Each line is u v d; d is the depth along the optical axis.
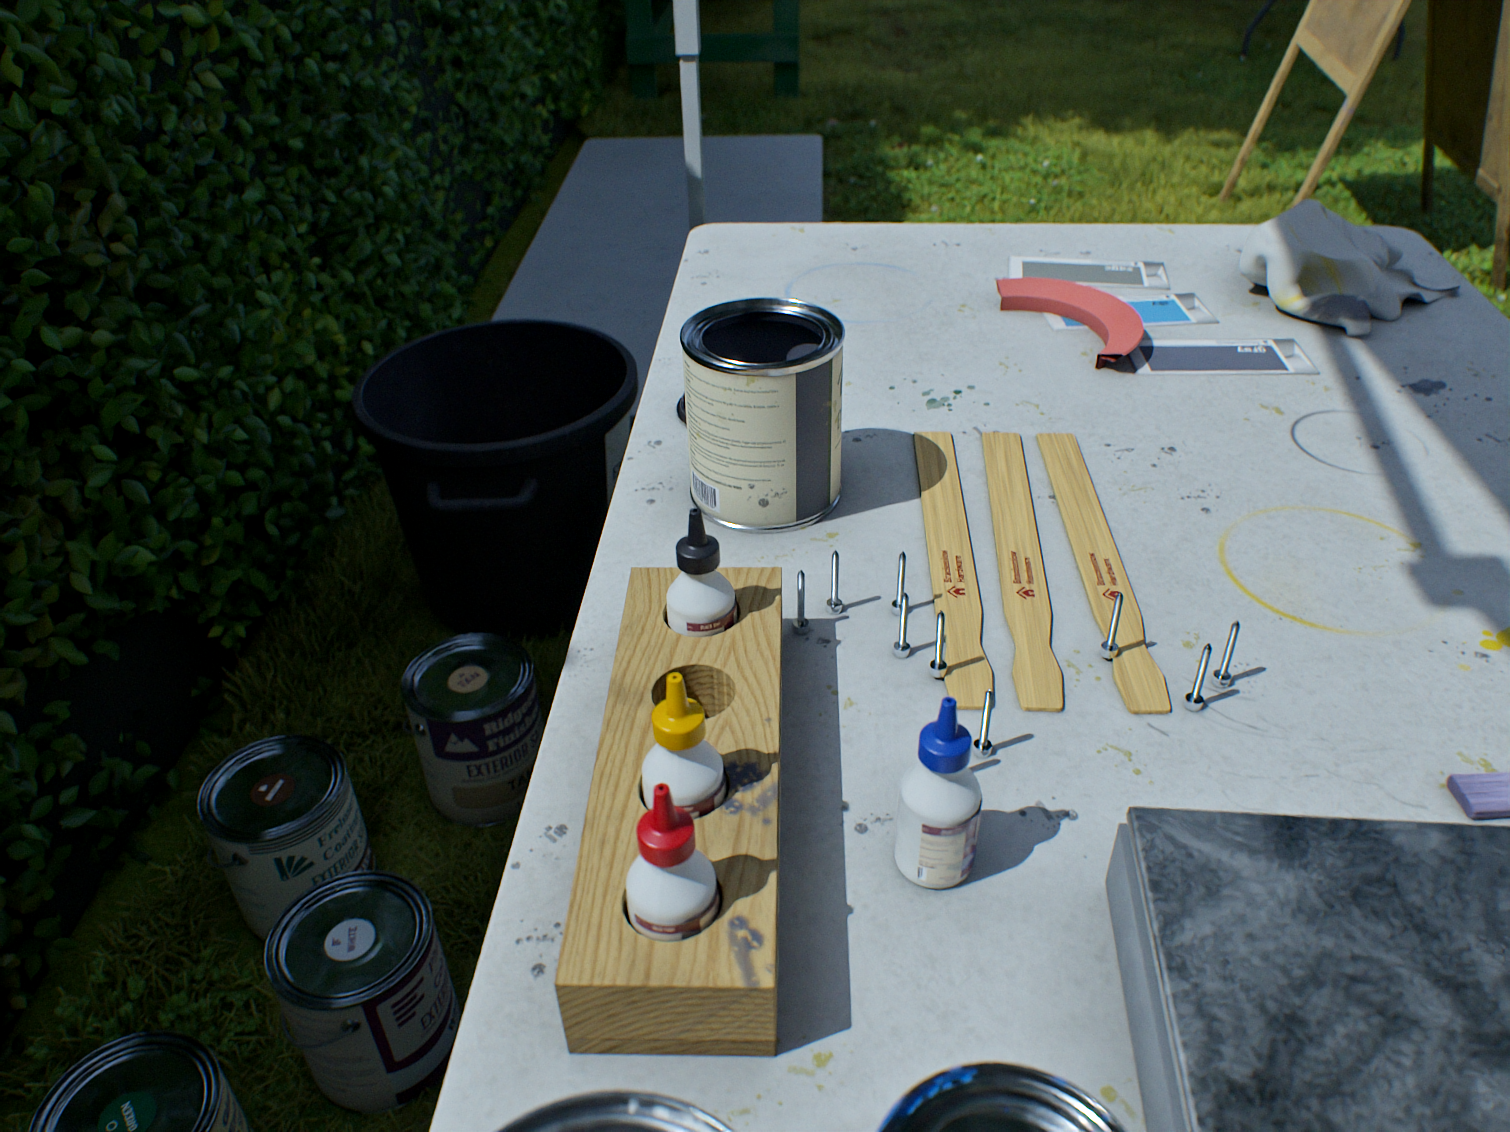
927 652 0.706
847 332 1.059
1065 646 0.707
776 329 0.834
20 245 1.182
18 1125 1.214
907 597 0.680
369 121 2.204
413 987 1.190
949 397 0.958
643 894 0.485
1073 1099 0.381
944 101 4.129
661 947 0.485
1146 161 3.567
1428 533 0.791
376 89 2.330
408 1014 1.198
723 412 0.762
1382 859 0.501
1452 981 0.453
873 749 0.643
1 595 1.296
